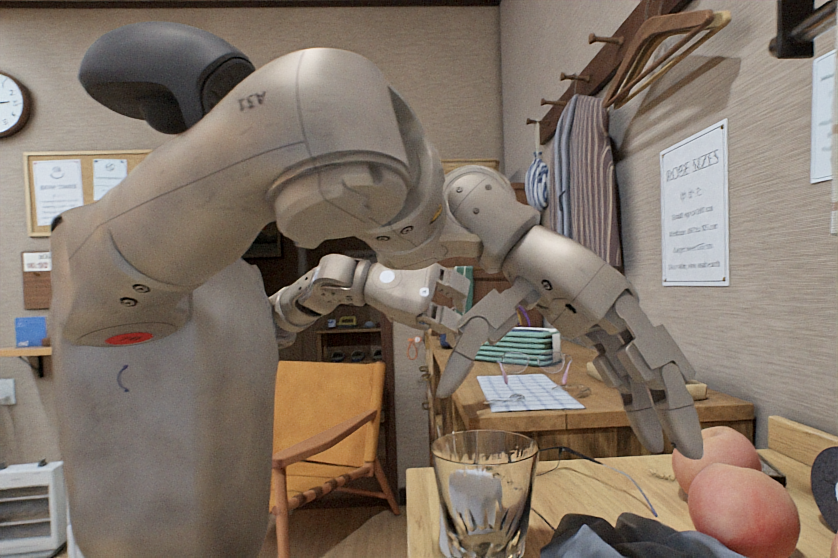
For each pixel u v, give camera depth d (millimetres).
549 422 702
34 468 2054
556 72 1587
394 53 2389
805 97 621
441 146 2416
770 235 689
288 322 714
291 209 202
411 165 266
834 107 288
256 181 204
